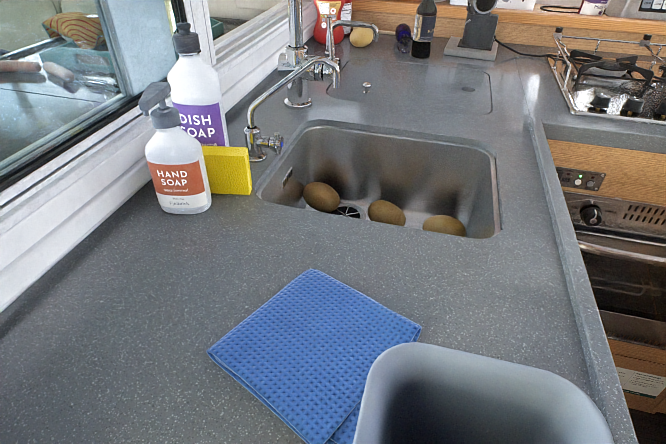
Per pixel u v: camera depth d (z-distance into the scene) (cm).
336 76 62.7
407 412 28.6
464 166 82.4
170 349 42.1
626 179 86.5
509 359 42.1
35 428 35.7
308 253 53.7
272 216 59.5
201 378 39.7
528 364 41.7
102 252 53.0
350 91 97.4
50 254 48.3
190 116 60.1
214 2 145.3
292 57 82.5
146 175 62.6
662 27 118.9
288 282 49.6
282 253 53.5
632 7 125.9
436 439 29.4
